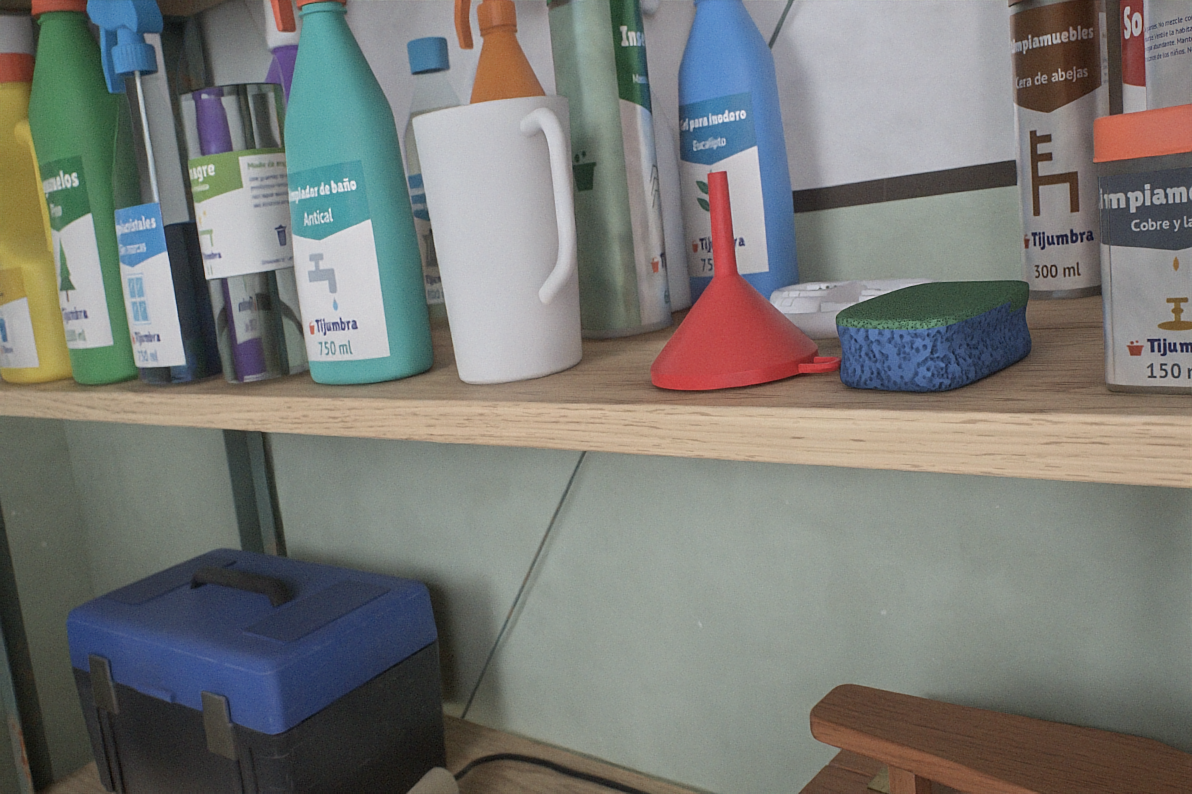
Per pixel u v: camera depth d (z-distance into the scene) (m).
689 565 0.972
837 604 0.877
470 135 0.595
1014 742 0.590
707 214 0.780
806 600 0.896
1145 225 0.379
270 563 1.200
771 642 0.928
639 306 0.746
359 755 0.995
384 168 0.687
